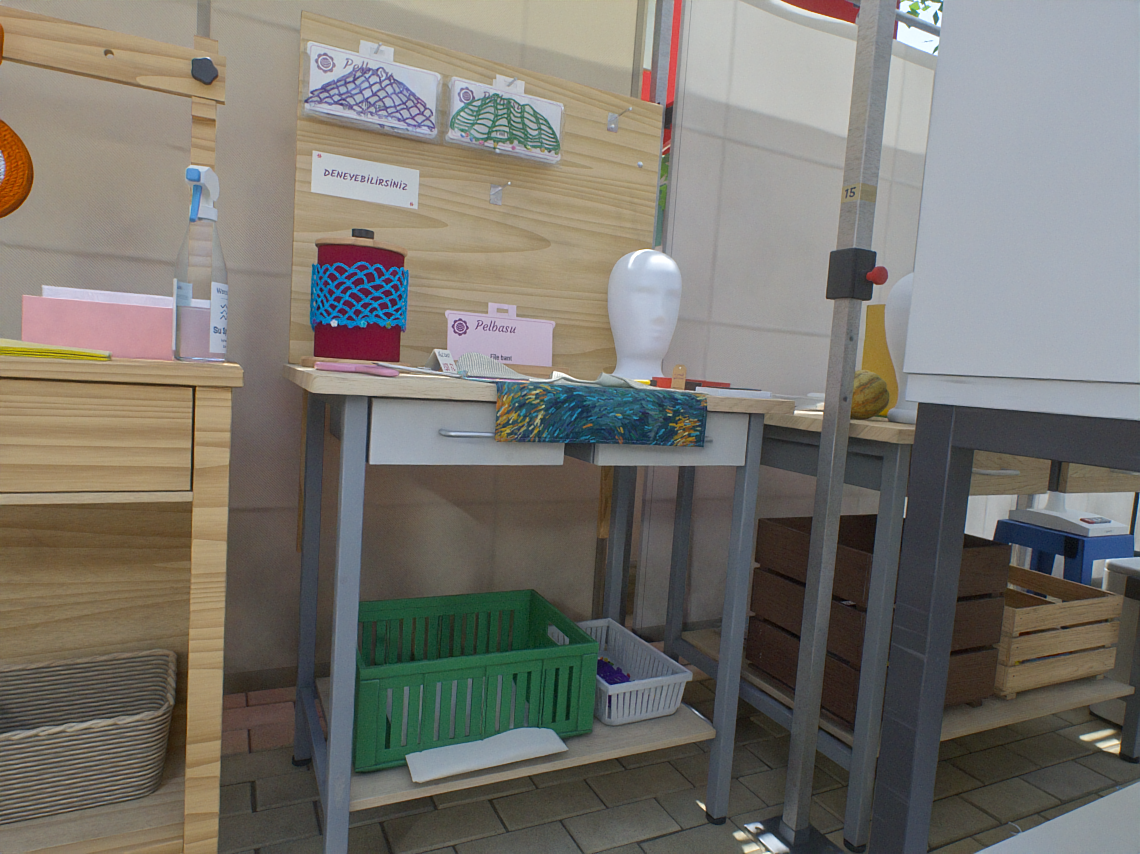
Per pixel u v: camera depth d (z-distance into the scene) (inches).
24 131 47.65
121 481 32.77
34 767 35.67
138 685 45.00
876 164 45.34
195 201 35.26
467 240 57.43
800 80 74.98
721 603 77.82
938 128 31.20
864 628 50.25
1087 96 26.05
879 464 49.34
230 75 52.48
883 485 47.46
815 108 76.18
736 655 49.99
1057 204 26.86
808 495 81.68
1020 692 60.84
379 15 56.47
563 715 47.49
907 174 83.32
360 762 41.84
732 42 70.93
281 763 54.80
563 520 68.48
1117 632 64.82
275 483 56.80
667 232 69.88
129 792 38.01
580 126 60.62
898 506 46.98
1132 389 24.81
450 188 56.39
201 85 44.61
